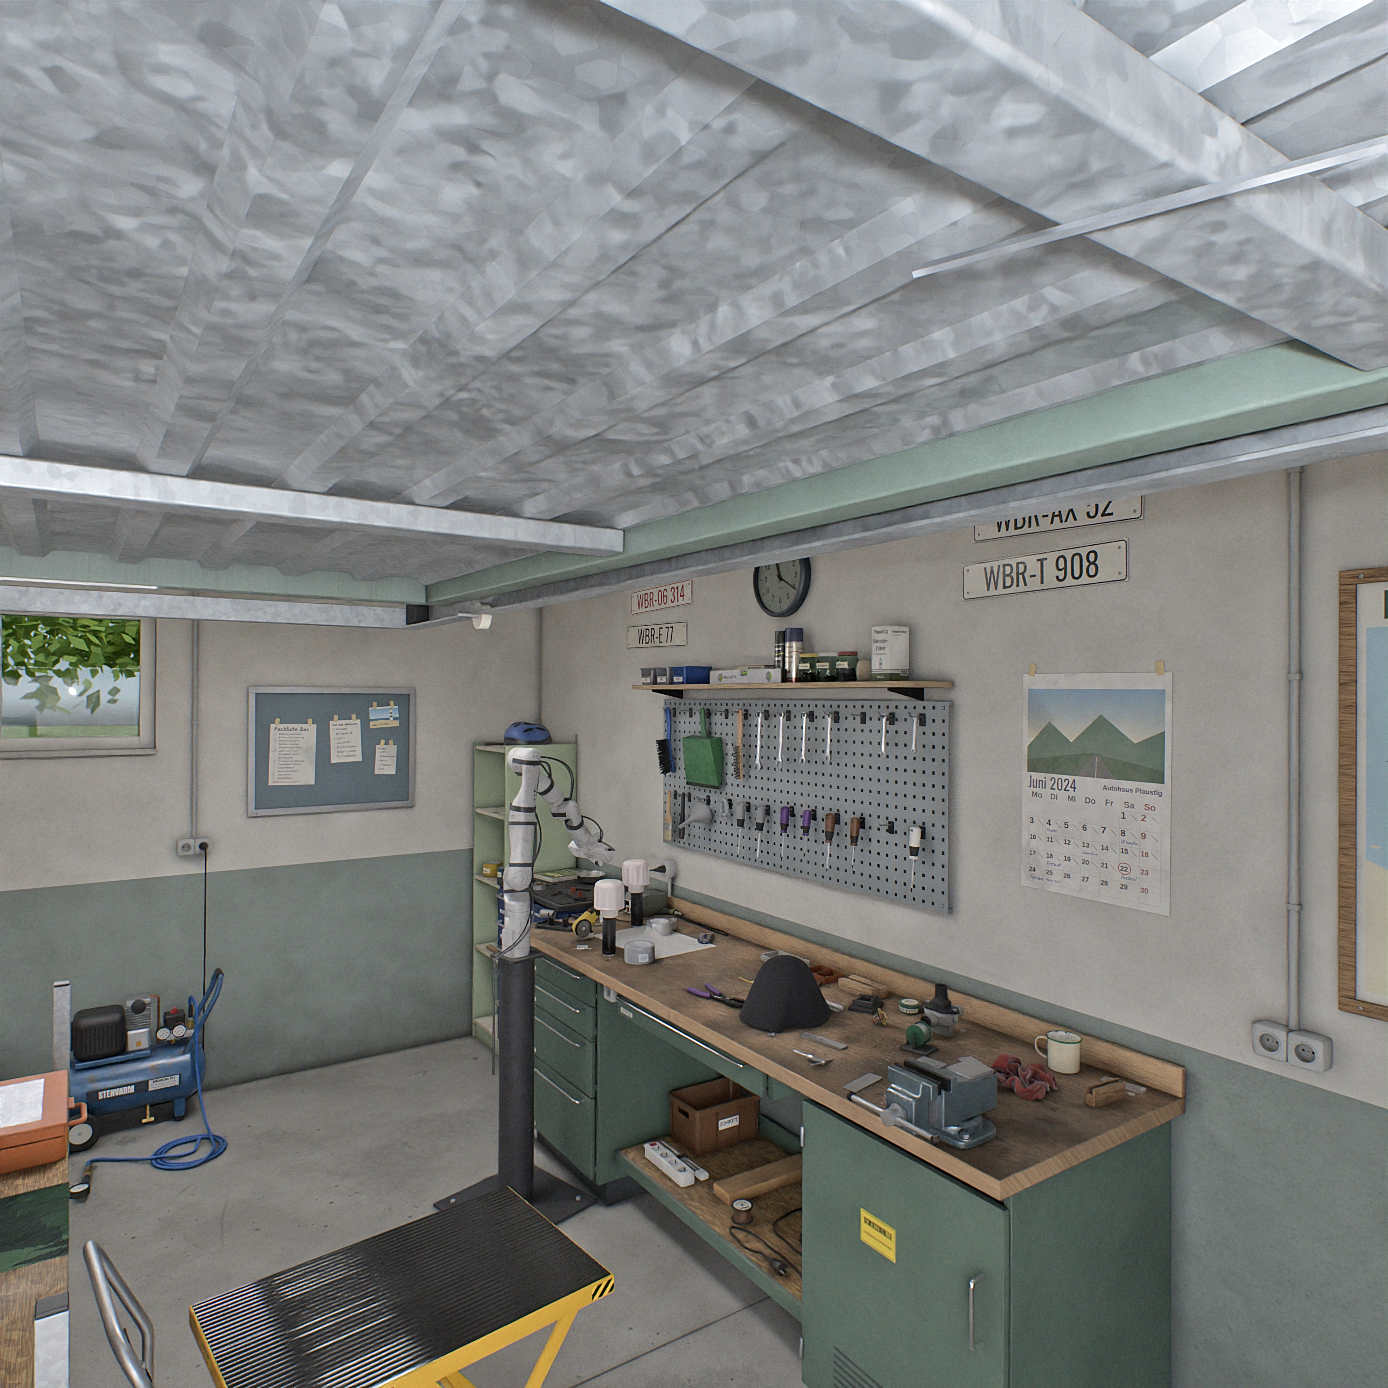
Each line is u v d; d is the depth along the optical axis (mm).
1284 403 441
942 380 496
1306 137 296
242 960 4364
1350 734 1903
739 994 2926
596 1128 3310
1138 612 2299
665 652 4127
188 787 4238
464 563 1304
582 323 451
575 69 267
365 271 397
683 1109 3343
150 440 651
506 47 258
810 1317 2323
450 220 353
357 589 1432
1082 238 363
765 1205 2983
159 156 312
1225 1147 2119
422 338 468
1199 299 417
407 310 437
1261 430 527
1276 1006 2031
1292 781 1987
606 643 4583
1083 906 2419
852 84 219
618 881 3359
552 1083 3481
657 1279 2908
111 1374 2490
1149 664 2275
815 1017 2649
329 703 4577
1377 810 1869
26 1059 3898
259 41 254
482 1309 1813
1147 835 2275
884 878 2975
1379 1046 1871
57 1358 1077
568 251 354
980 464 584
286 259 363
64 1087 2029
